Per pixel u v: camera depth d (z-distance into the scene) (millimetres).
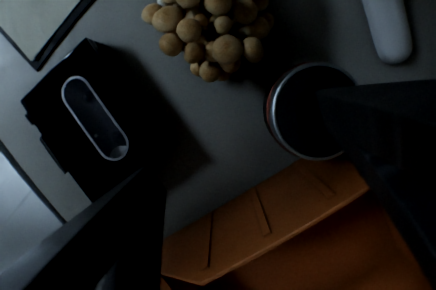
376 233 278
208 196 275
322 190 185
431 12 236
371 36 244
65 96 240
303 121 175
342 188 174
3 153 317
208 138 265
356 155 57
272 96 179
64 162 238
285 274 287
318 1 239
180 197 276
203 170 270
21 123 263
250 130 263
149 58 251
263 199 232
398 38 222
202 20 185
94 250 50
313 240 279
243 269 286
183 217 280
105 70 223
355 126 50
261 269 286
